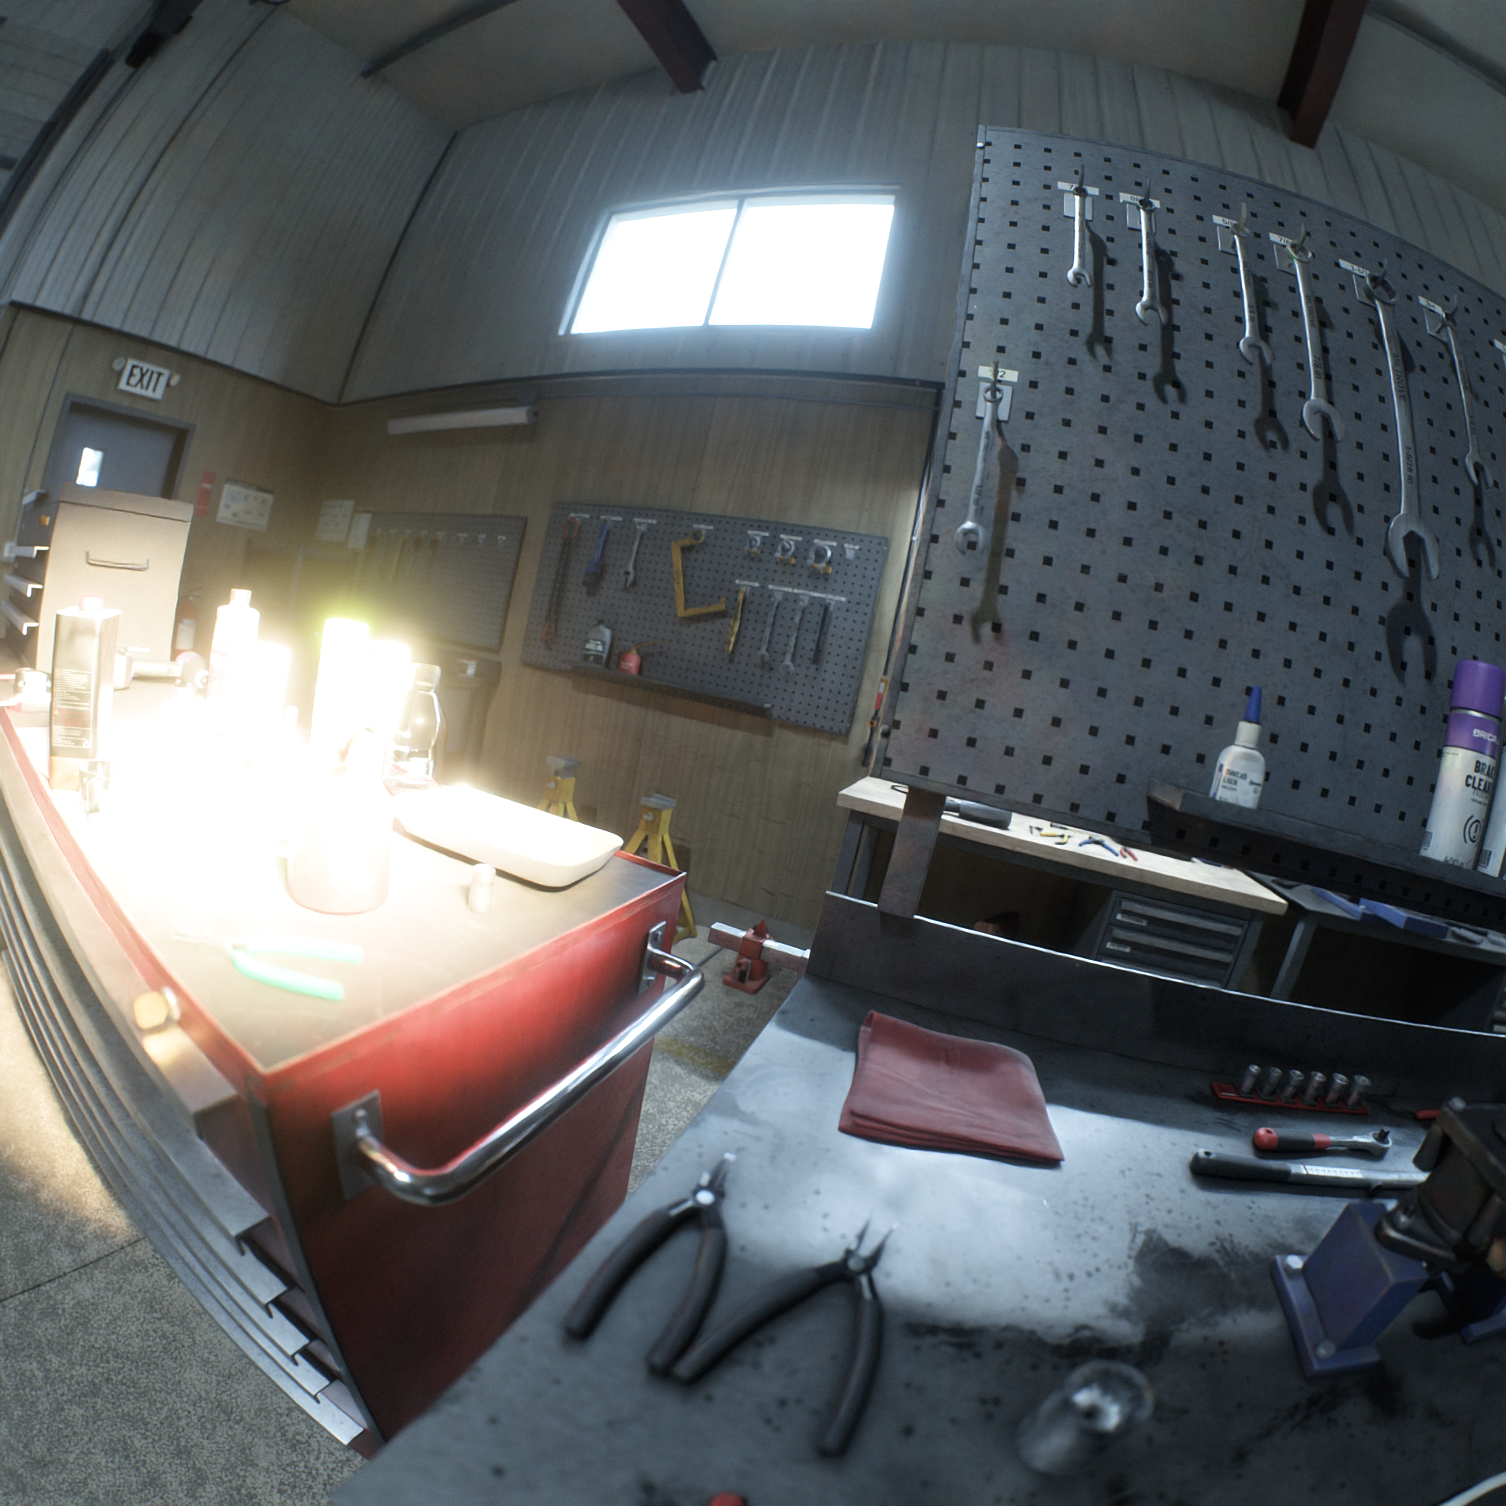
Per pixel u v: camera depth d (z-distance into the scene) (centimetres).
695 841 296.9
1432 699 43.1
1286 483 48.1
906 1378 21.7
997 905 253.4
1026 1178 39.2
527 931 51.4
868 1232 33.1
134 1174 34.9
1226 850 52.6
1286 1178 34.9
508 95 309.7
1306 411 42.5
